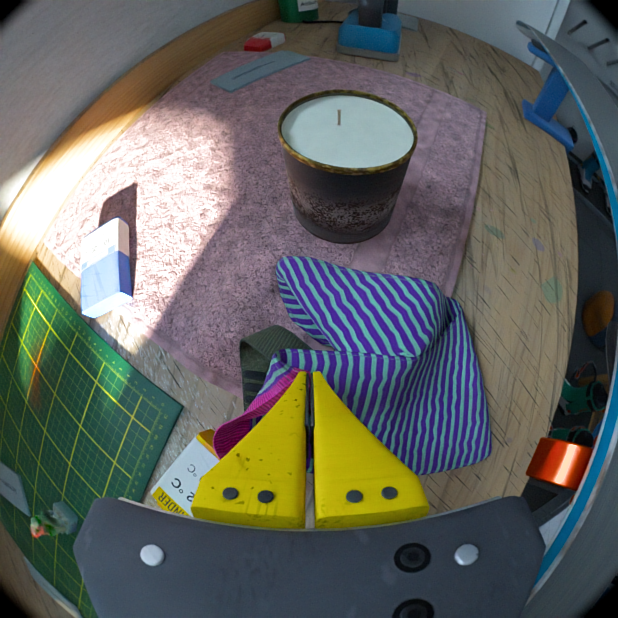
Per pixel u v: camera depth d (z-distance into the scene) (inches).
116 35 7.04
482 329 7.35
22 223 8.23
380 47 10.63
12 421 7.16
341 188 5.68
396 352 5.69
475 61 12.03
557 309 7.25
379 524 2.30
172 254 8.45
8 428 7.06
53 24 3.30
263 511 2.28
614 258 42.63
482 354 7.15
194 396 7.40
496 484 5.99
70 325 8.15
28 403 7.39
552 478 2.72
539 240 7.99
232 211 8.72
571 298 7.29
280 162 9.15
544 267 7.70
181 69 12.02
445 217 8.19
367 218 6.87
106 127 10.31
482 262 7.90
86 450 6.86
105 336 8.07
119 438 6.98
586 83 4.06
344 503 2.38
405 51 12.04
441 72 11.20
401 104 9.90
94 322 8.24
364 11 8.59
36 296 8.71
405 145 5.48
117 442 6.95
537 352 6.97
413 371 5.87
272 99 10.41
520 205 8.42
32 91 5.20
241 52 12.51
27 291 8.87
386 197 6.26
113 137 11.17
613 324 3.33
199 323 7.50
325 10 15.40
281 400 4.39
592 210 46.63
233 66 11.88
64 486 6.42
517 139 9.50
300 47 12.43
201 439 6.09
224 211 8.75
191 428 7.15
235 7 11.51
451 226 8.09
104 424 7.12
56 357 7.85
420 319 5.77
